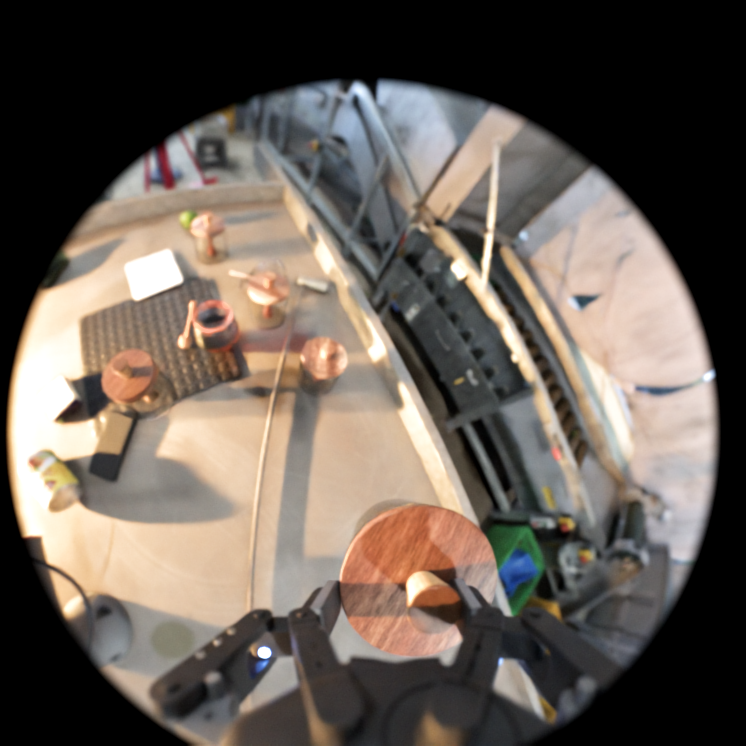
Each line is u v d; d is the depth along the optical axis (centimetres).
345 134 102.1
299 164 198.4
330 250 59.9
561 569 118.2
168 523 35.9
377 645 11.2
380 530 12.9
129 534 32.1
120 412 35.9
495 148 53.8
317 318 59.9
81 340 34.0
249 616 7.9
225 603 35.9
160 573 32.7
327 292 63.7
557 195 87.8
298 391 52.9
